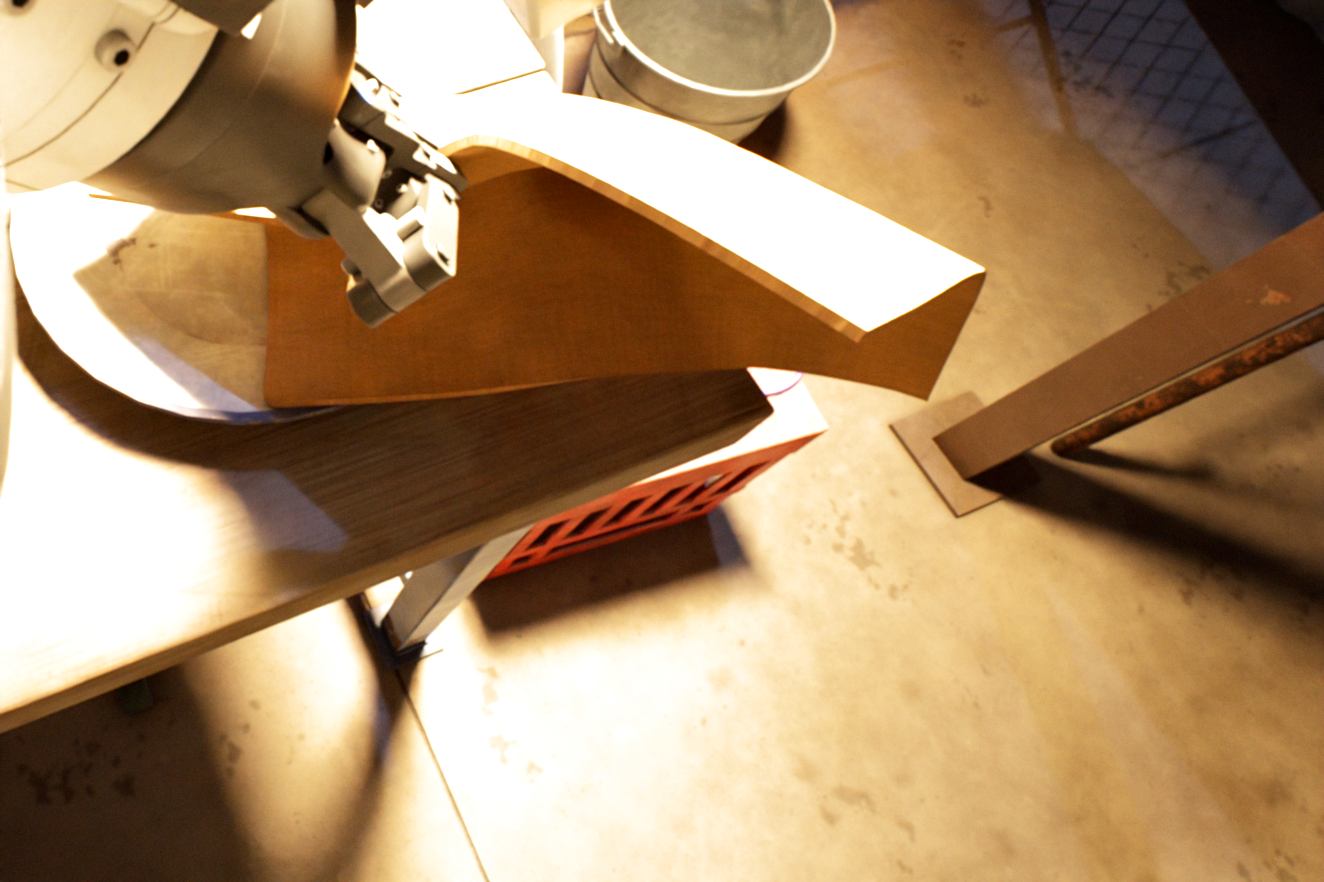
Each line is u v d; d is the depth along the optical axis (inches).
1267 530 47.58
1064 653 44.66
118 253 19.30
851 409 50.24
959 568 46.43
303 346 17.69
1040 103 60.23
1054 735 42.99
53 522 16.84
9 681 15.61
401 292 9.33
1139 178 57.62
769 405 18.14
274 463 17.42
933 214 56.13
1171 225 56.07
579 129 14.89
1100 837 41.11
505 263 16.99
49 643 15.90
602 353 16.39
